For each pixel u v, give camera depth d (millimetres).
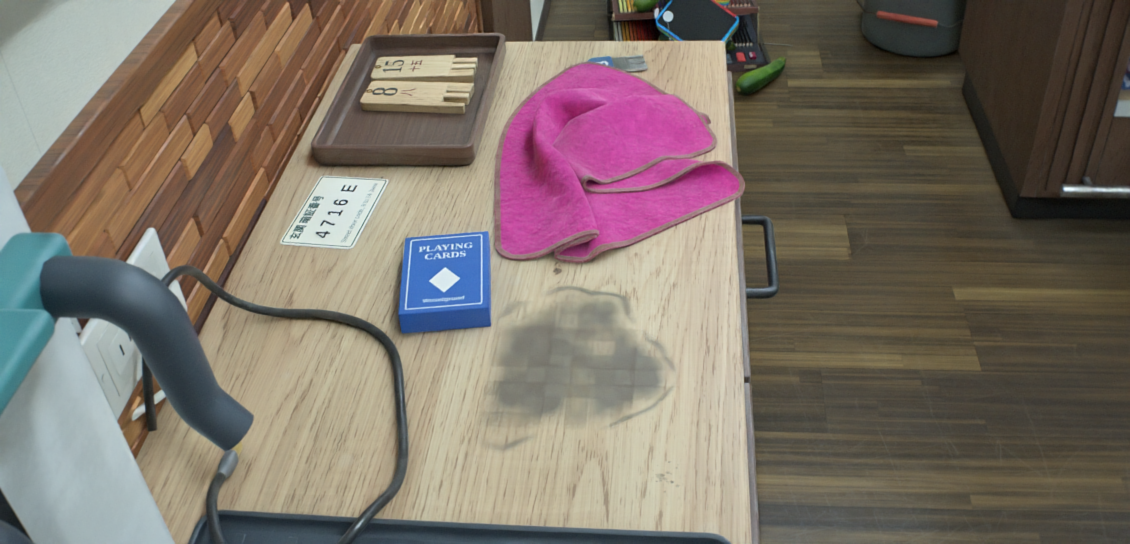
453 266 800
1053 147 1981
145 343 424
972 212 2162
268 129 953
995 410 1737
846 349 1872
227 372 751
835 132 2425
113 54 692
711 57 1072
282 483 669
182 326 430
